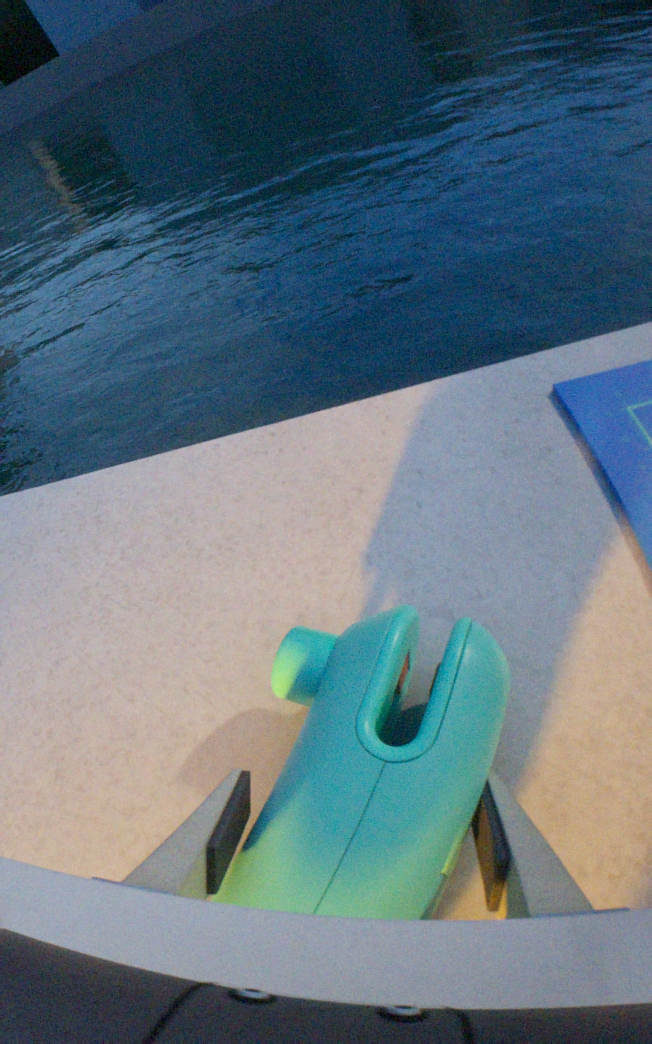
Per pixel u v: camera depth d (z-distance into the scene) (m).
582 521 0.115
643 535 0.098
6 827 0.162
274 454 0.205
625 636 0.091
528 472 0.135
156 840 0.135
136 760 0.155
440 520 0.147
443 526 0.145
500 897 0.059
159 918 0.053
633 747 0.076
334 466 0.185
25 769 0.174
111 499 0.241
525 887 0.051
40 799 0.163
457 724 0.083
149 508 0.225
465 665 0.088
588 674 0.093
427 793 0.078
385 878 0.073
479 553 0.132
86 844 0.144
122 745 0.161
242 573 0.179
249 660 0.157
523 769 0.092
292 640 0.124
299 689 0.119
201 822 0.097
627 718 0.080
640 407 0.115
